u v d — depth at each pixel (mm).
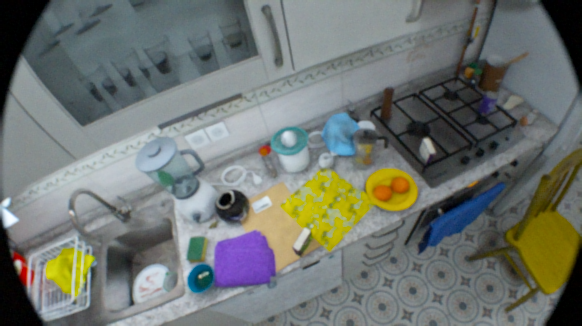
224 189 1162
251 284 879
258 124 1170
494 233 1676
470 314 1414
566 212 1632
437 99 1231
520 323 1305
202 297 885
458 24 1167
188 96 603
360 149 1010
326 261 1080
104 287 952
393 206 967
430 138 1096
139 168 802
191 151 867
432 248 1701
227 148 1204
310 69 1063
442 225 1158
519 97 1200
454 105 1240
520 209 1736
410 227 1245
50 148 545
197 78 584
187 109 627
